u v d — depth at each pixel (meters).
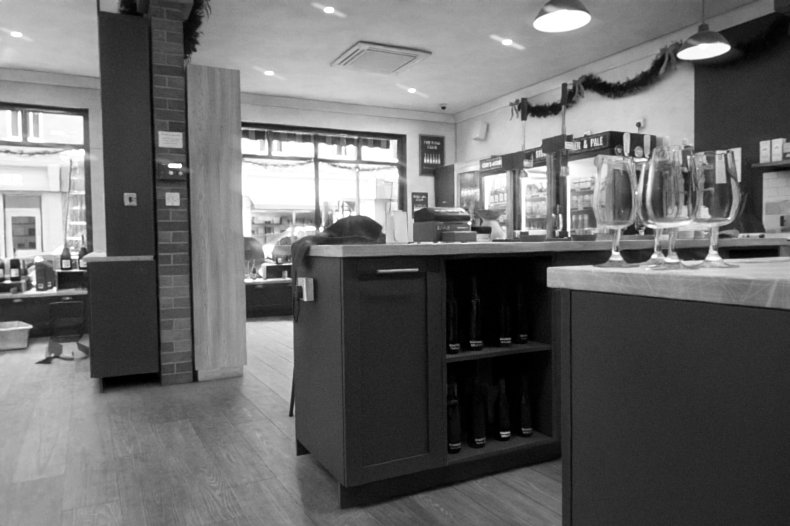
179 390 3.750
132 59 3.744
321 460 2.214
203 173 3.967
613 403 0.741
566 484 0.819
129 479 2.337
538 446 2.457
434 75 6.847
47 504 2.121
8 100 6.425
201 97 3.948
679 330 0.652
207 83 3.964
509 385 2.663
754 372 0.578
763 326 0.568
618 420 0.734
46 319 6.027
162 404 3.427
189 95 3.912
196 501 2.128
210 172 3.988
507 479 2.283
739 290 0.587
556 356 2.411
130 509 2.072
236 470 2.414
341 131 8.385
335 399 2.056
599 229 3.176
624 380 0.724
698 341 0.631
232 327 4.085
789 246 4.168
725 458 0.608
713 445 0.619
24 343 5.491
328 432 2.132
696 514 0.640
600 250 2.539
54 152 6.660
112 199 3.712
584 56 6.215
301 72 6.648
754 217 4.940
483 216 3.084
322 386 2.177
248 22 5.121
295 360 2.484
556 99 7.091
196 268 3.963
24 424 3.081
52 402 3.507
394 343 2.068
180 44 3.875
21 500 2.158
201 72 3.944
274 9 4.844
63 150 6.671
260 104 7.700
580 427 0.794
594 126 6.557
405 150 8.771
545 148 2.929
